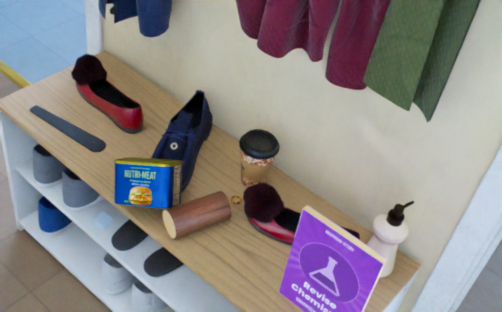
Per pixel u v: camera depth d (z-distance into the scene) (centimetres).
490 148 105.8
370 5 106.0
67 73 157.1
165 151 133.9
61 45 243.4
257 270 120.5
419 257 128.5
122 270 154.7
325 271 105.5
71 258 166.4
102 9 137.1
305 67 125.0
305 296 112.6
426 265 128.2
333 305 108.5
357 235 122.0
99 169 134.5
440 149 112.8
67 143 139.0
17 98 147.8
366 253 96.8
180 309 136.7
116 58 164.4
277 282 119.1
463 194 113.9
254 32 120.2
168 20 136.4
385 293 120.4
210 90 147.9
